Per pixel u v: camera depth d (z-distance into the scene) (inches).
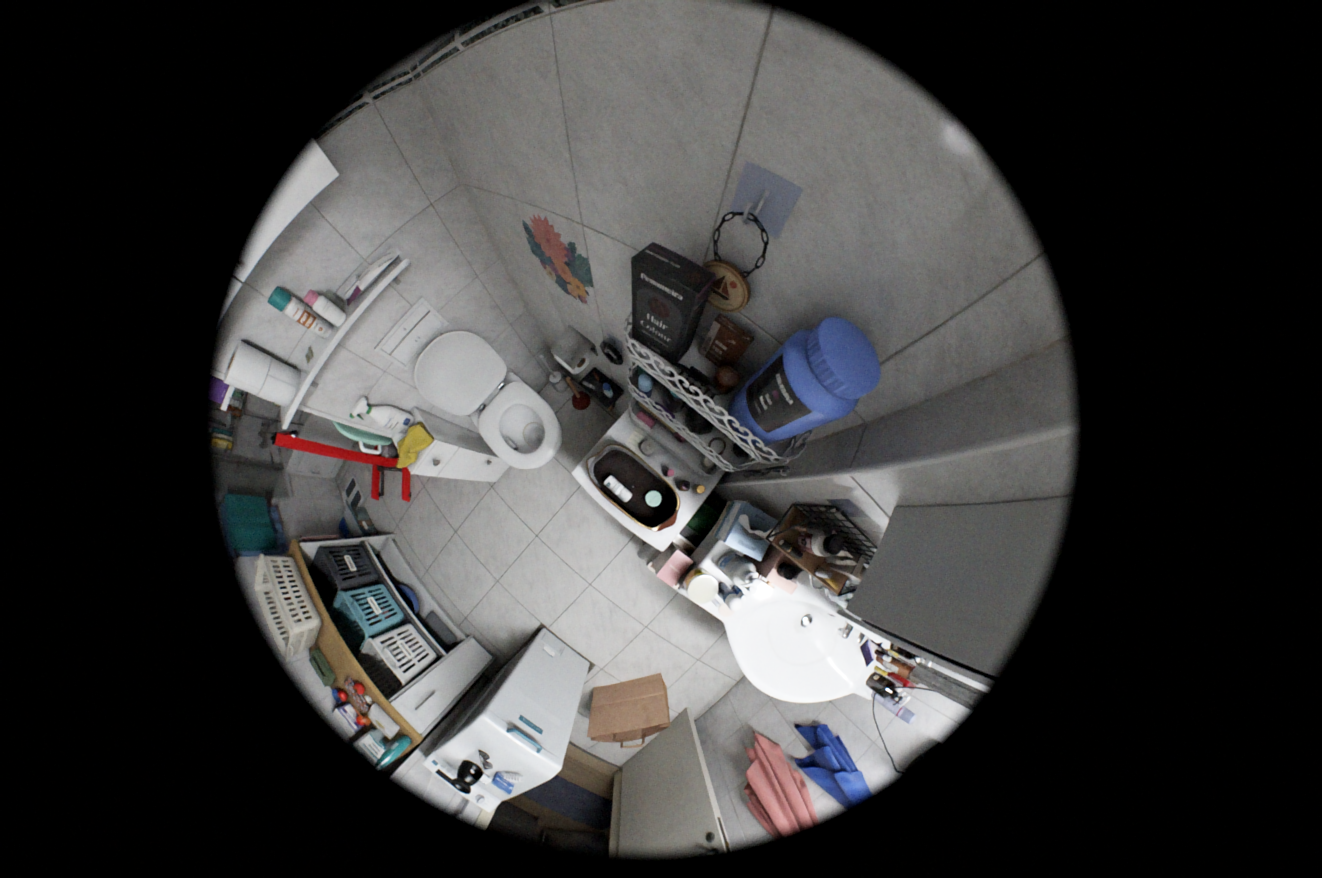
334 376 18.12
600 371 42.00
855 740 14.18
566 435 63.00
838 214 5.46
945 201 2.59
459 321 31.92
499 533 55.58
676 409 21.10
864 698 19.67
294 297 9.60
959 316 4.34
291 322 10.40
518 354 49.29
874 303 6.84
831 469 12.08
